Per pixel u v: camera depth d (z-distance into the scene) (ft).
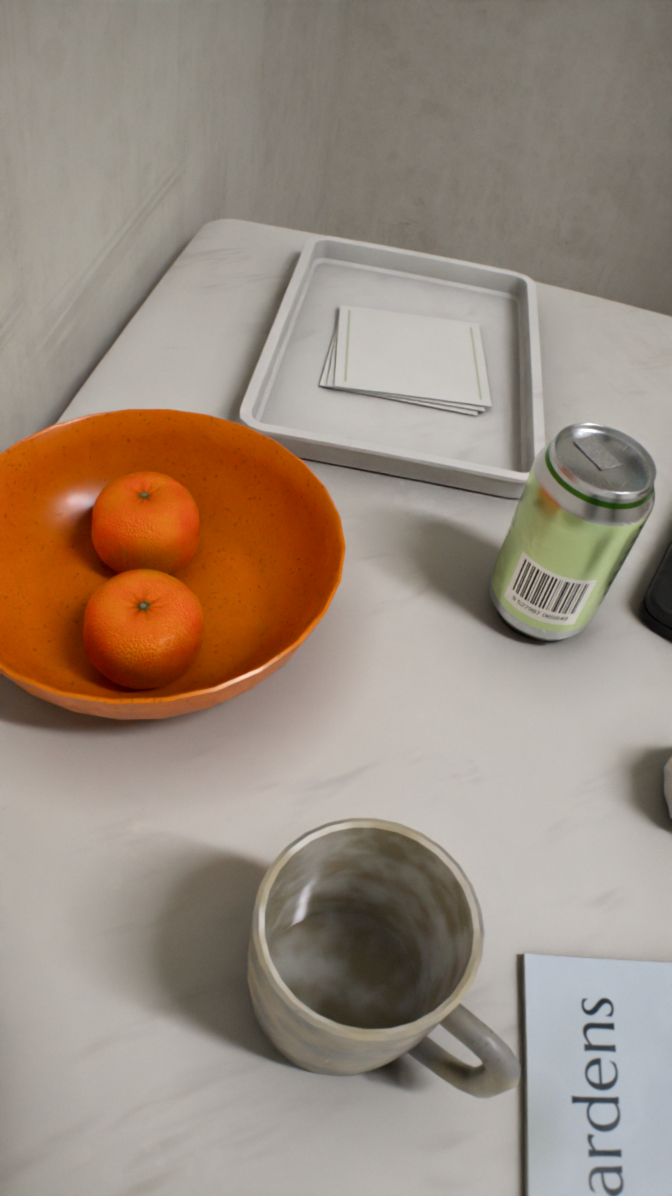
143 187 2.177
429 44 4.159
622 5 3.766
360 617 1.589
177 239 2.569
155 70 2.000
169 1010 1.102
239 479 1.646
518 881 1.284
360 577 1.654
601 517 1.316
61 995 1.094
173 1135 0.997
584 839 1.343
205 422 1.614
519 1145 1.031
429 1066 1.014
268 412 1.938
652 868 1.320
